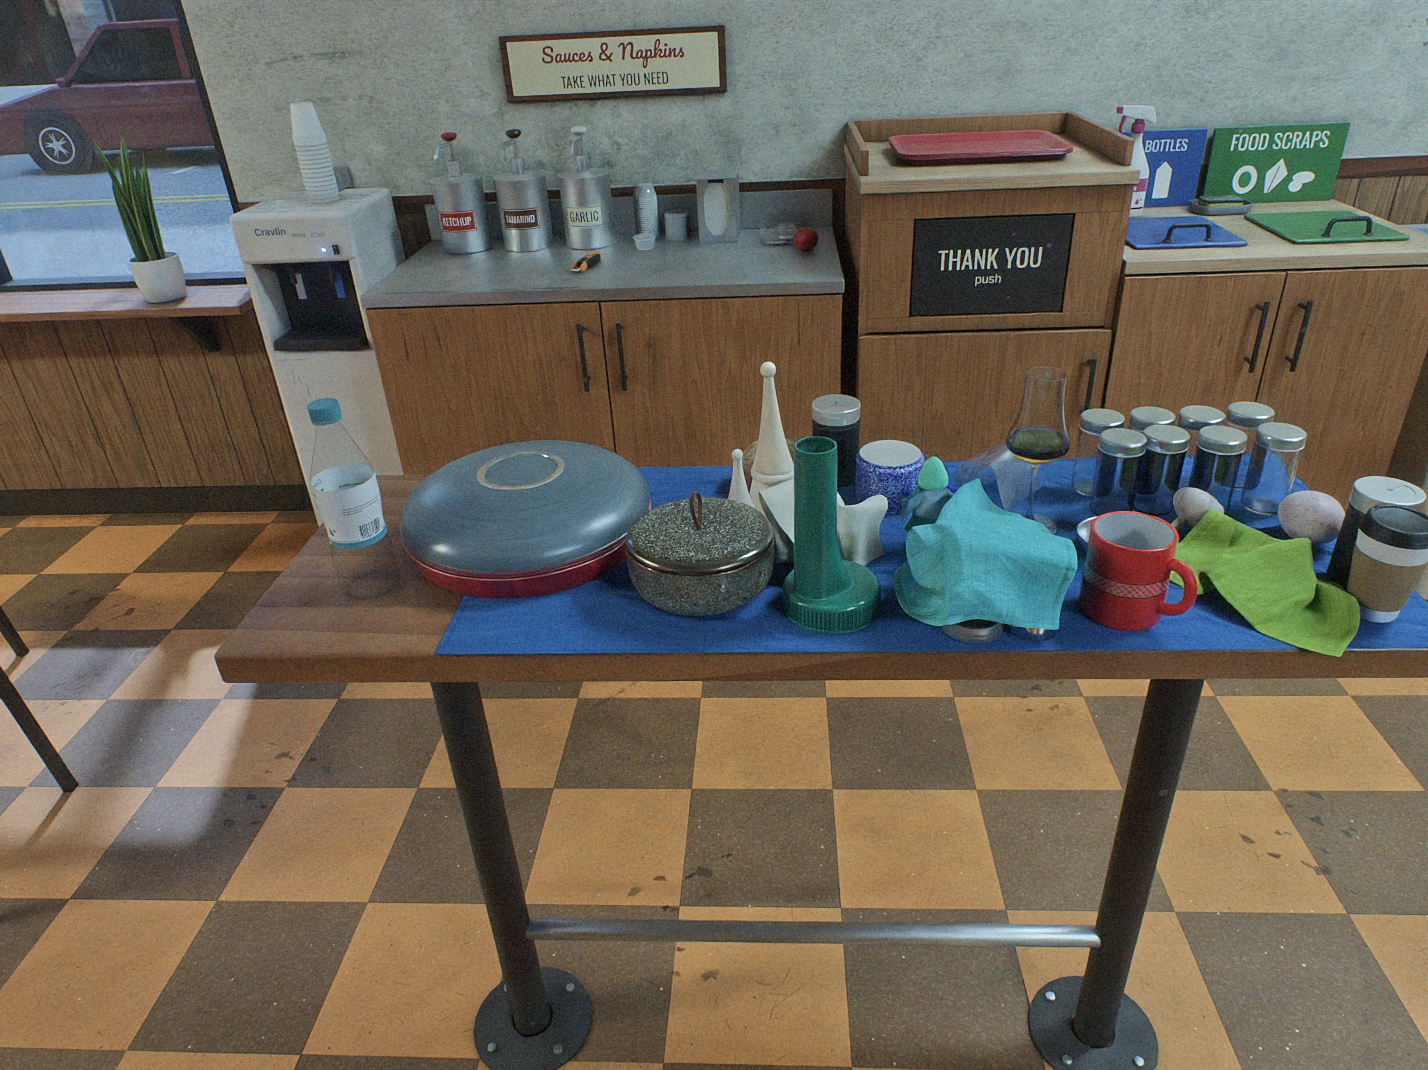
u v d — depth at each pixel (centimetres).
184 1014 168.3
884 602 102.6
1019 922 176.4
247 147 273.1
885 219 219.5
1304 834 190.8
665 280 232.3
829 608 97.0
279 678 101.4
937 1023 160.3
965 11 247.1
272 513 331.7
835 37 251.6
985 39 250.0
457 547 104.7
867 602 97.8
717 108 261.6
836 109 260.2
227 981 173.6
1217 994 162.4
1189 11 244.5
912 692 233.8
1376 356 227.5
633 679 99.0
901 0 246.6
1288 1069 151.0
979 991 165.0
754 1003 165.0
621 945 176.2
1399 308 221.6
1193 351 229.1
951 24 248.7
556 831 200.7
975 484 107.6
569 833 200.1
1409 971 164.4
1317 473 243.1
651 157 268.8
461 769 131.5
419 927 181.7
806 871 188.7
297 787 215.6
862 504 106.0
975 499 106.7
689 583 97.3
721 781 211.0
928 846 192.7
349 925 182.8
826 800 204.7
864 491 119.2
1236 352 228.7
